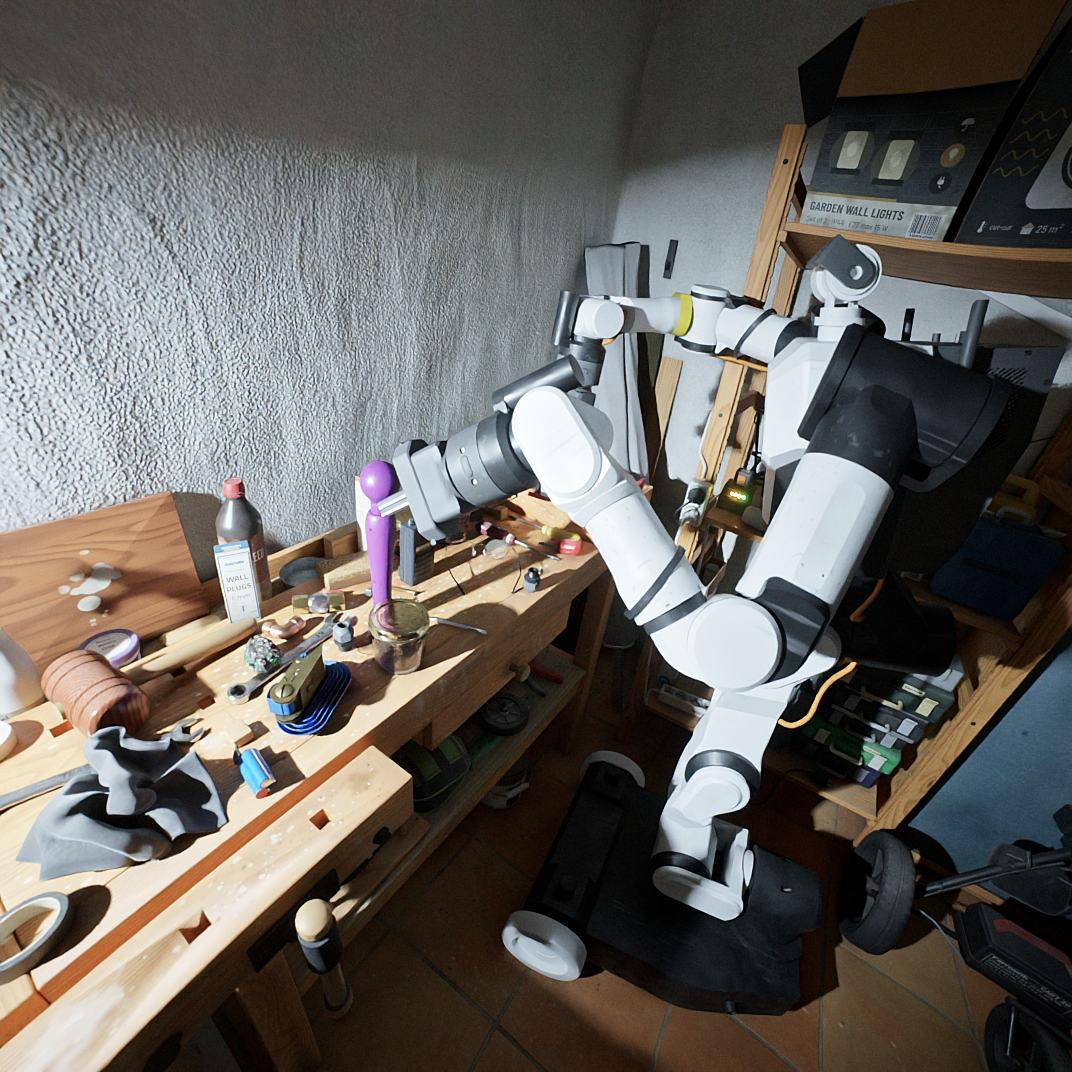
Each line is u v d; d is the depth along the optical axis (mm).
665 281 1621
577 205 1406
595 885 1090
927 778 1181
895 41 826
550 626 1050
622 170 1534
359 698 666
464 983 1018
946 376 381
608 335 858
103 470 654
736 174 1387
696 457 1780
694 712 1590
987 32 776
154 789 466
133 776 445
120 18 524
